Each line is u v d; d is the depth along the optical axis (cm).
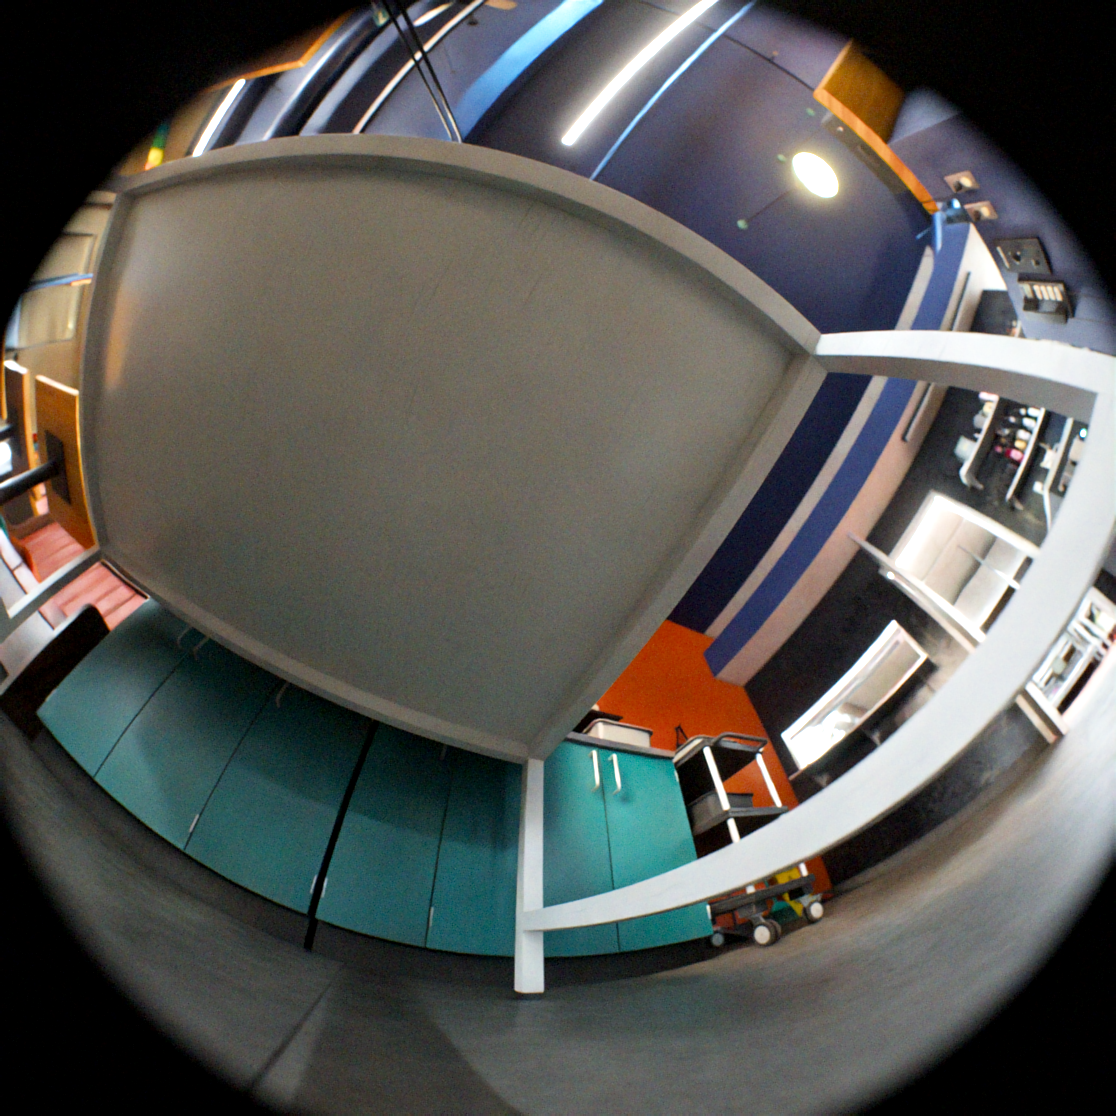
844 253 175.4
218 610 69.2
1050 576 8.6
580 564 66.2
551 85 92.3
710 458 55.9
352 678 82.0
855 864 143.7
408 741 97.6
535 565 66.0
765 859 22.8
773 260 195.2
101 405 30.7
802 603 291.9
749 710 314.4
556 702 87.2
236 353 38.2
